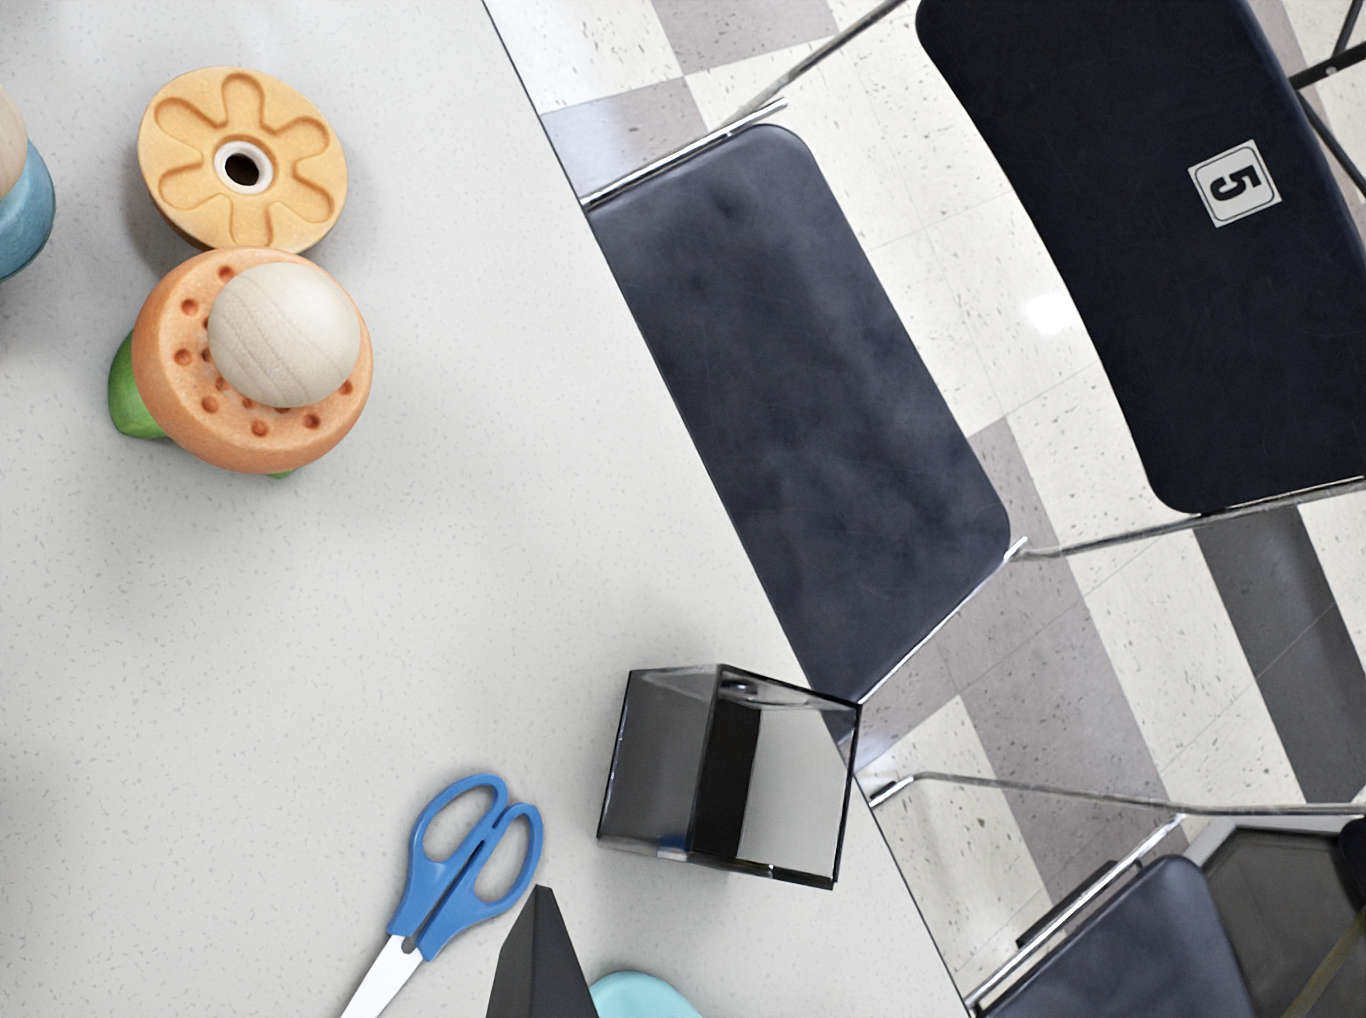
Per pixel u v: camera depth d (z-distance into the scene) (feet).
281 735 1.535
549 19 4.831
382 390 1.677
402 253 1.724
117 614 1.455
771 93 3.530
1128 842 5.909
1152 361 3.267
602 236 3.058
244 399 1.311
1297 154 2.819
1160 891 3.798
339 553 1.610
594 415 1.853
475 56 1.836
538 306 1.829
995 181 6.131
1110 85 2.979
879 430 3.482
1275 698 6.726
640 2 5.090
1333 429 3.015
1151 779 6.069
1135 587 6.231
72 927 1.381
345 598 1.605
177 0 1.606
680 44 5.171
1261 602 6.793
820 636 3.242
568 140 4.793
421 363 1.714
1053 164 3.175
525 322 1.813
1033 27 2.991
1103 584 6.101
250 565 1.546
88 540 1.450
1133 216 3.124
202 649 1.500
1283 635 6.857
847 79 5.677
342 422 1.368
